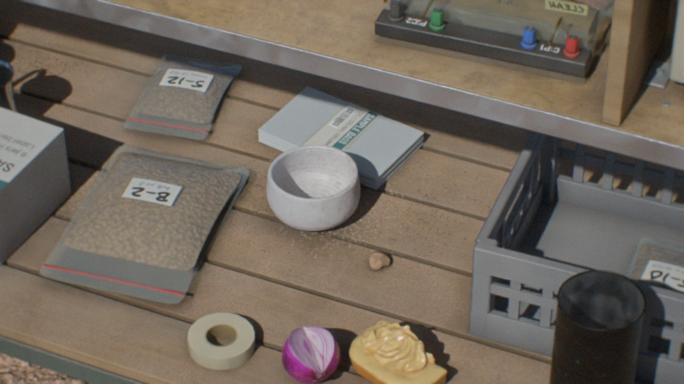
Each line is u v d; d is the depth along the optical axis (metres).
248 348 2.323
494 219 2.309
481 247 2.268
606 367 2.124
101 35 2.881
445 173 2.617
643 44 1.737
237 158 2.644
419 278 2.449
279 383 2.302
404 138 2.643
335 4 1.889
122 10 1.895
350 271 2.461
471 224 2.532
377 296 2.423
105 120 2.714
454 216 2.545
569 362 2.137
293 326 2.380
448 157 2.645
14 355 2.402
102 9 1.905
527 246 2.484
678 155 1.716
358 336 2.326
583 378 2.139
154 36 2.878
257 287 2.437
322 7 1.885
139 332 2.373
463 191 2.586
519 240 2.470
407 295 2.424
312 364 2.266
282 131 2.657
